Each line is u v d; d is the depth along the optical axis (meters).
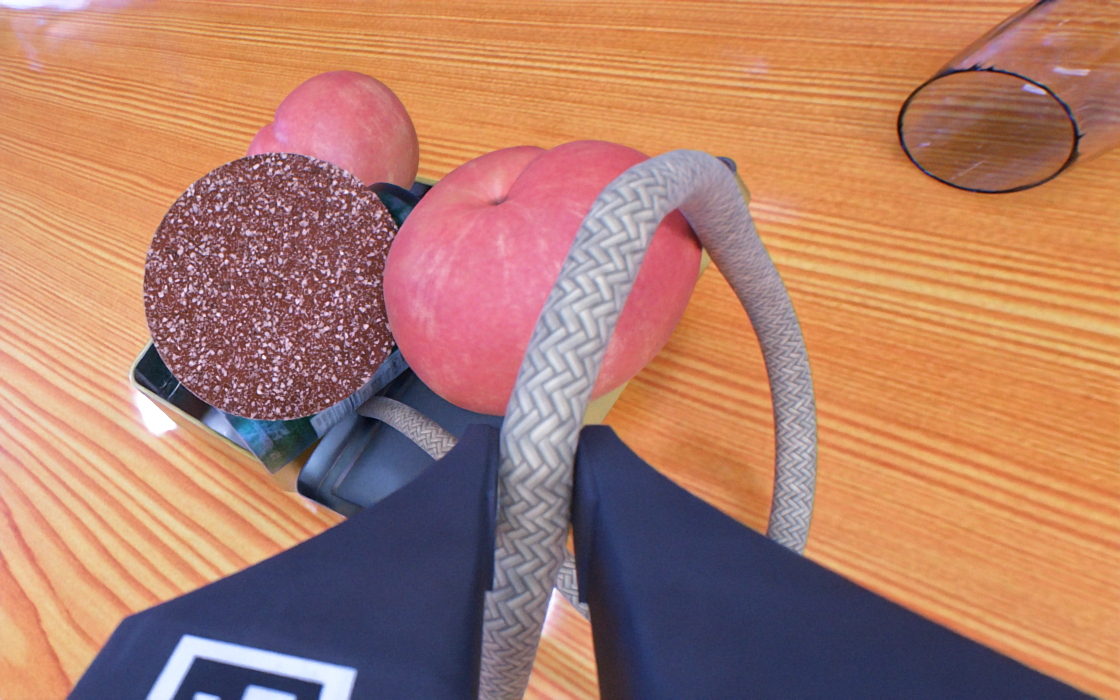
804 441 0.208
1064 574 0.209
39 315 0.485
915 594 0.222
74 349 0.454
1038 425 0.224
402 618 0.064
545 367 0.092
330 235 0.230
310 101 0.273
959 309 0.246
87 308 0.464
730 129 0.309
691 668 0.052
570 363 0.091
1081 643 0.202
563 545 0.100
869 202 0.272
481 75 0.386
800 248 0.277
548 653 0.263
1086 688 0.198
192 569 0.349
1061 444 0.220
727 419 0.266
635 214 0.096
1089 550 0.208
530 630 0.106
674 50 0.337
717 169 0.118
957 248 0.253
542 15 0.383
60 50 0.618
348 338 0.233
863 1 0.304
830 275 0.269
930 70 0.281
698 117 0.318
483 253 0.166
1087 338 0.227
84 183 0.522
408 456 0.279
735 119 0.310
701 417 0.270
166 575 0.355
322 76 0.277
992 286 0.244
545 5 0.385
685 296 0.162
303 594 0.070
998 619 0.212
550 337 0.093
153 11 0.571
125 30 0.580
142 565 0.364
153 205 0.474
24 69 0.635
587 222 0.100
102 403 0.423
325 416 0.250
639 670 0.055
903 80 0.284
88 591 0.374
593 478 0.085
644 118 0.331
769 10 0.322
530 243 0.159
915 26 0.290
